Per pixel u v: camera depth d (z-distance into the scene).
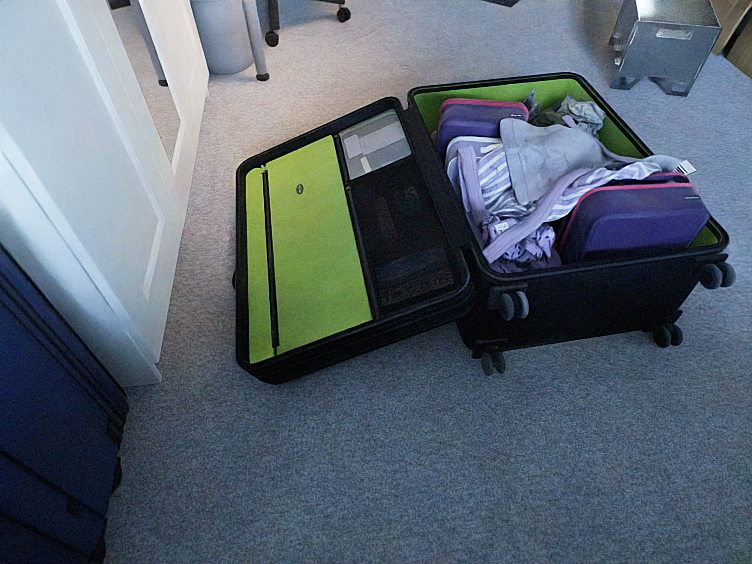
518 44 2.025
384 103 1.295
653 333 1.086
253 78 1.850
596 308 0.990
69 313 0.830
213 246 1.286
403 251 1.023
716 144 1.571
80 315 0.837
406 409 0.990
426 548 0.830
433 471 0.912
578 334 1.065
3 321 0.589
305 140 1.336
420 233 1.035
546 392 1.015
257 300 1.074
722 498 0.884
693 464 0.922
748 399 1.007
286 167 1.318
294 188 1.254
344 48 2.007
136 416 0.983
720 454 0.935
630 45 1.679
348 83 1.828
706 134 1.606
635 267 0.910
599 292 0.946
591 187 0.921
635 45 1.675
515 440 0.950
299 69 1.895
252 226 1.228
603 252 0.953
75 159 0.747
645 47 1.672
